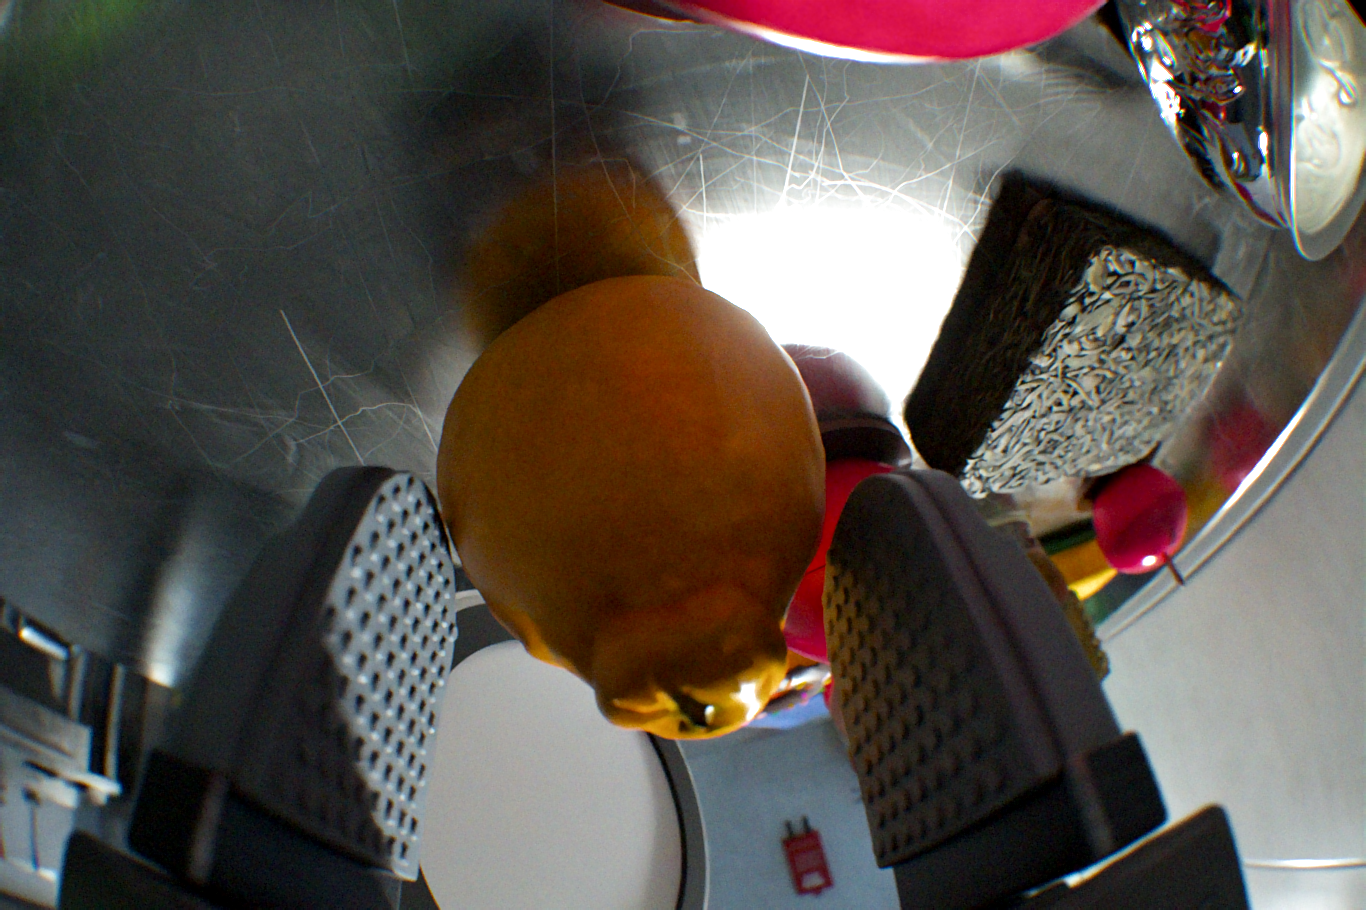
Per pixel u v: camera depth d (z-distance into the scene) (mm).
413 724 60
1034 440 138
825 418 147
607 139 74
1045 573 217
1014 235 102
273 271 73
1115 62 58
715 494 64
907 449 162
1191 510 232
